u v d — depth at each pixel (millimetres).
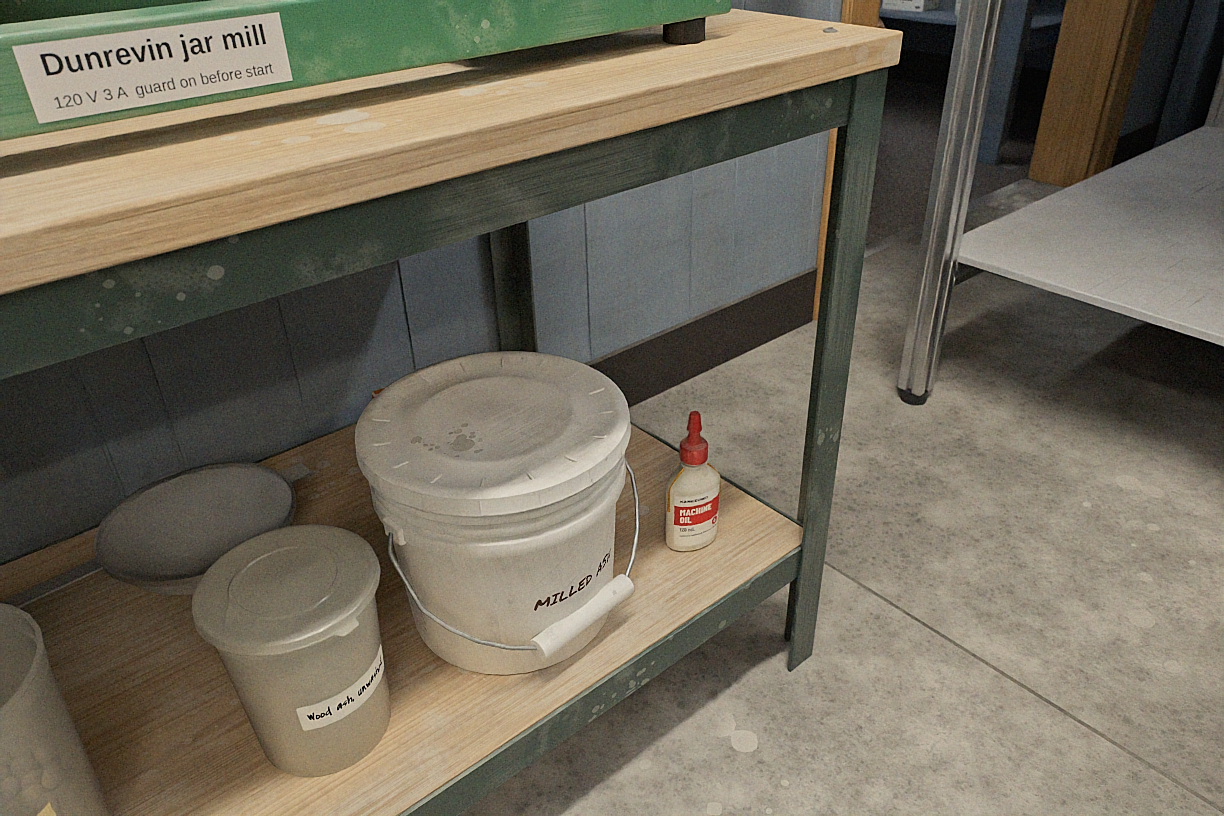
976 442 1245
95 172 380
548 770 819
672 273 1306
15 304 339
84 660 734
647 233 1241
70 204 345
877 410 1321
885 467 1201
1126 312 1077
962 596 993
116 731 673
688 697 885
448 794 629
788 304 1506
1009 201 2063
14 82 362
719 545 834
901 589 1005
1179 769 802
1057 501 1130
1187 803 774
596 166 494
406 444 653
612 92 478
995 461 1206
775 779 805
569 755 832
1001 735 838
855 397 1354
